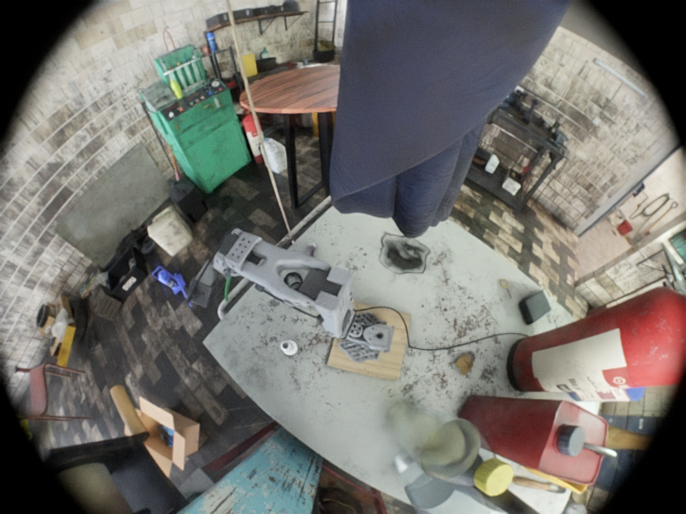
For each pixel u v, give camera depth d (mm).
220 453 911
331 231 586
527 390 333
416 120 126
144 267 1503
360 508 486
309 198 1862
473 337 445
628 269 818
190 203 1619
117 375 1052
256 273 251
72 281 1222
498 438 207
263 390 396
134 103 1080
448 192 248
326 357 436
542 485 205
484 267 534
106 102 841
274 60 1573
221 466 322
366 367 413
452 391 389
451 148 168
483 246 567
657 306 85
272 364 425
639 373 90
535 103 1031
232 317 472
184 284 1471
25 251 642
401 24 74
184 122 1219
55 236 917
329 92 780
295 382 408
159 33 796
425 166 198
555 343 273
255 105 741
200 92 1206
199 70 1203
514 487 235
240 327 462
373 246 564
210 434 970
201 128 1379
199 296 279
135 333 1253
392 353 426
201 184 1739
